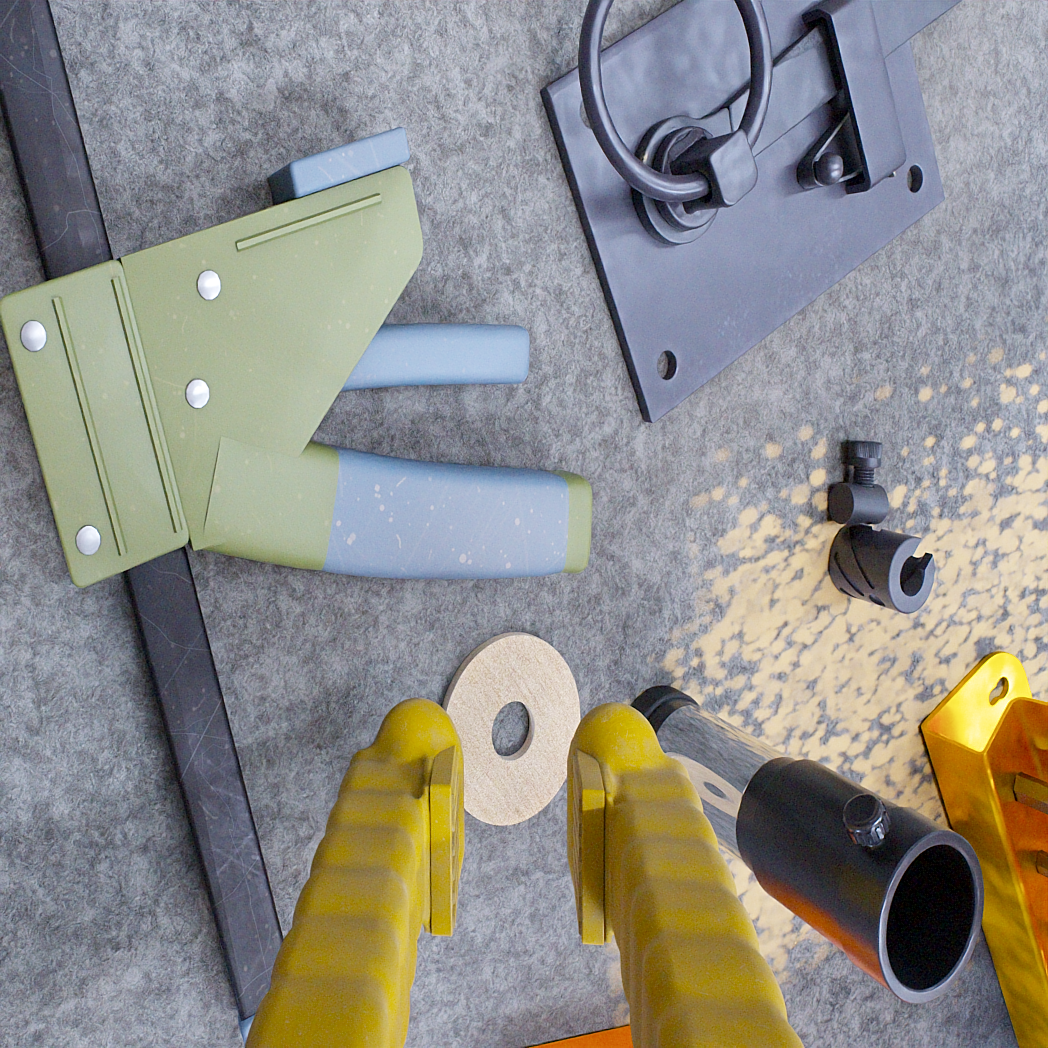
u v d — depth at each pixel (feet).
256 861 0.999
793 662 1.289
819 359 1.256
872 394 1.292
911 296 1.299
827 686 1.311
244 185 0.983
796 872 0.924
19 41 0.853
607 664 1.188
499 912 1.168
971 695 1.395
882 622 1.334
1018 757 1.329
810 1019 1.360
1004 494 1.394
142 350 0.884
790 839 0.935
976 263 1.334
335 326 0.937
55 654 0.963
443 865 0.835
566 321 1.124
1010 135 1.333
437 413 1.079
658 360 1.172
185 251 0.887
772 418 1.239
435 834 0.834
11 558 0.940
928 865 0.916
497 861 1.161
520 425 1.116
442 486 0.989
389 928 0.646
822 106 1.199
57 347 0.861
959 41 1.286
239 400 0.916
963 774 1.331
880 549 1.221
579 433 1.144
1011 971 1.433
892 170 1.197
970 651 1.400
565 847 1.192
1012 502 1.401
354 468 0.960
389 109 1.028
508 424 1.111
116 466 0.887
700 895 0.664
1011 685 1.421
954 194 1.308
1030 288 1.373
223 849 0.987
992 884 1.382
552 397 1.127
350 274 0.937
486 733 1.123
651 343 1.146
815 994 1.359
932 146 1.265
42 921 0.983
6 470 0.931
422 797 0.834
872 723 1.348
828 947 1.359
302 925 0.640
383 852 0.735
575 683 1.175
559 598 1.156
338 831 0.768
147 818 1.010
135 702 0.995
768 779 0.997
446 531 0.993
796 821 0.936
